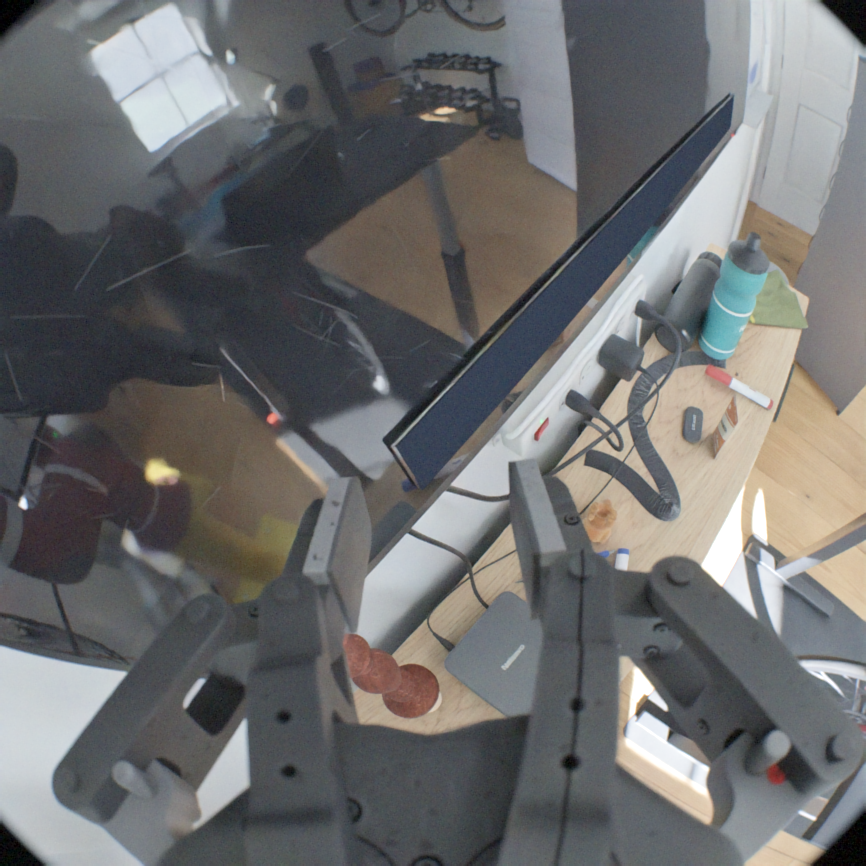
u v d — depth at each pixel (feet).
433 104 0.383
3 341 0.209
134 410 0.338
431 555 1.845
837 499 3.647
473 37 0.350
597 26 0.452
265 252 0.359
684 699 0.209
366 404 0.593
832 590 3.209
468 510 1.873
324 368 0.499
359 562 0.357
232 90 0.242
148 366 0.329
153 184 0.247
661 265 2.260
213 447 0.433
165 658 0.214
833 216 2.811
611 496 1.937
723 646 0.178
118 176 0.221
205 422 0.409
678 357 1.706
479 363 0.734
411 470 0.759
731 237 4.603
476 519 2.032
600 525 1.697
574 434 2.613
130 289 0.281
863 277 2.805
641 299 1.819
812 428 4.141
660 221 1.134
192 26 0.181
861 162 2.030
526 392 1.007
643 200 0.909
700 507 1.796
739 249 1.579
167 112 0.218
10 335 0.212
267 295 0.388
